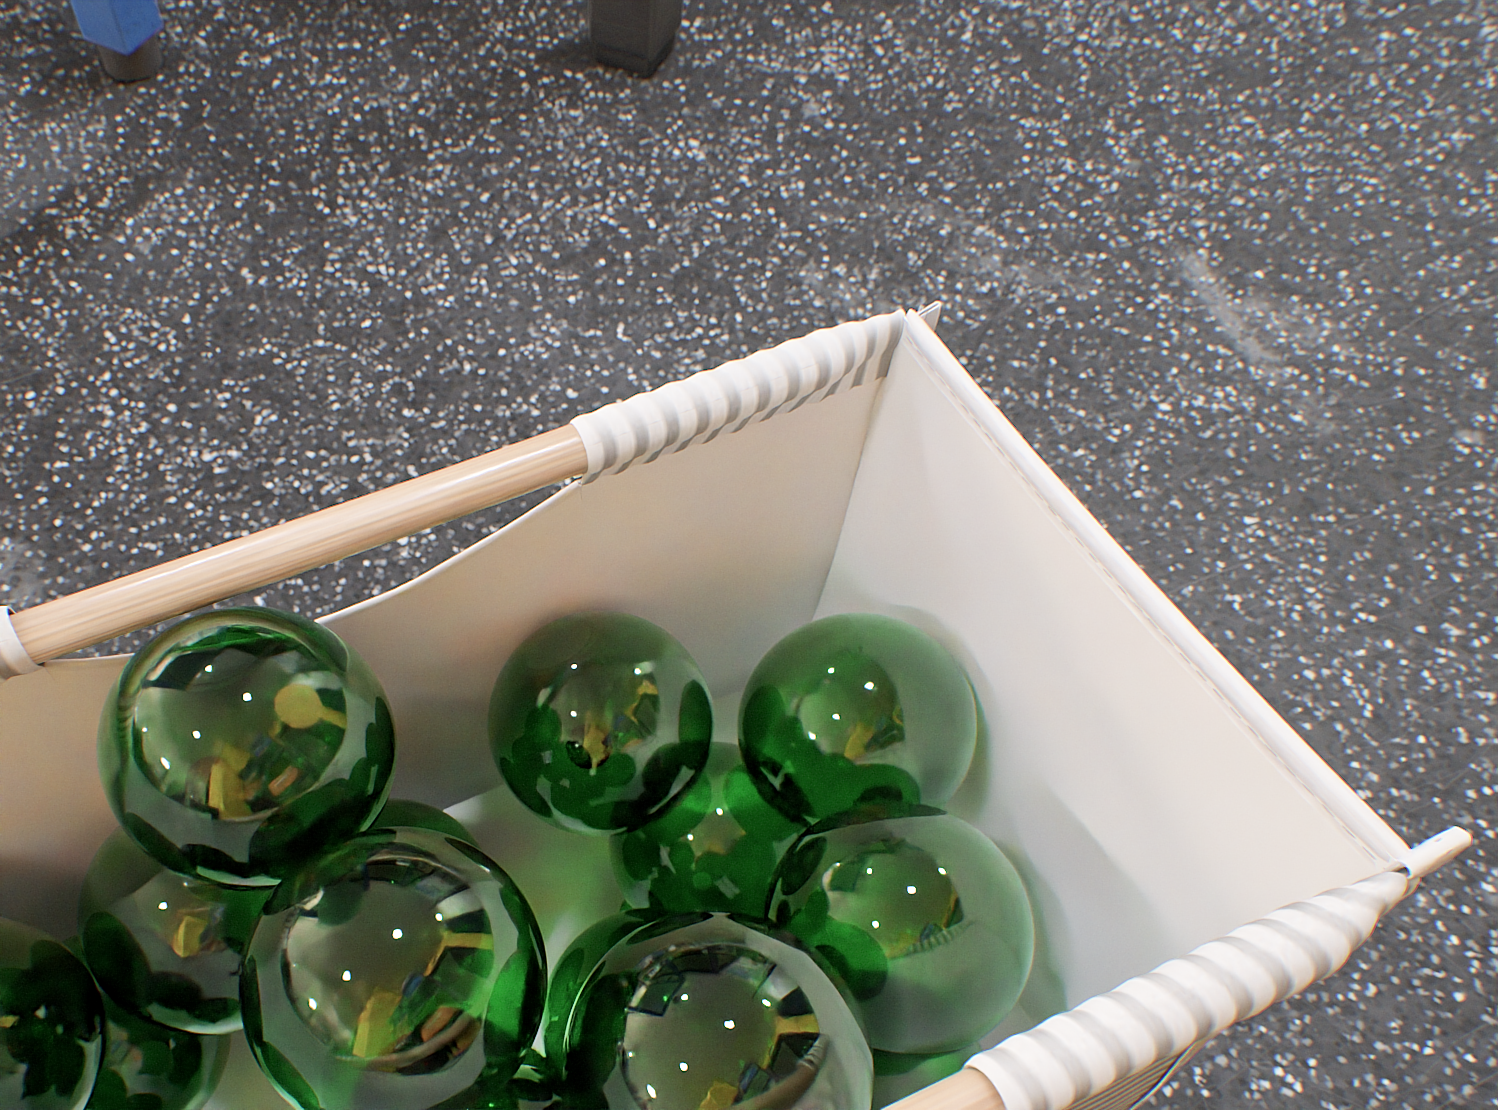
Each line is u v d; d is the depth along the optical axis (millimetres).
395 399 635
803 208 705
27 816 376
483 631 396
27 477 610
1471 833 507
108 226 703
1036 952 442
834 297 669
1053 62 768
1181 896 345
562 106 754
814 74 766
